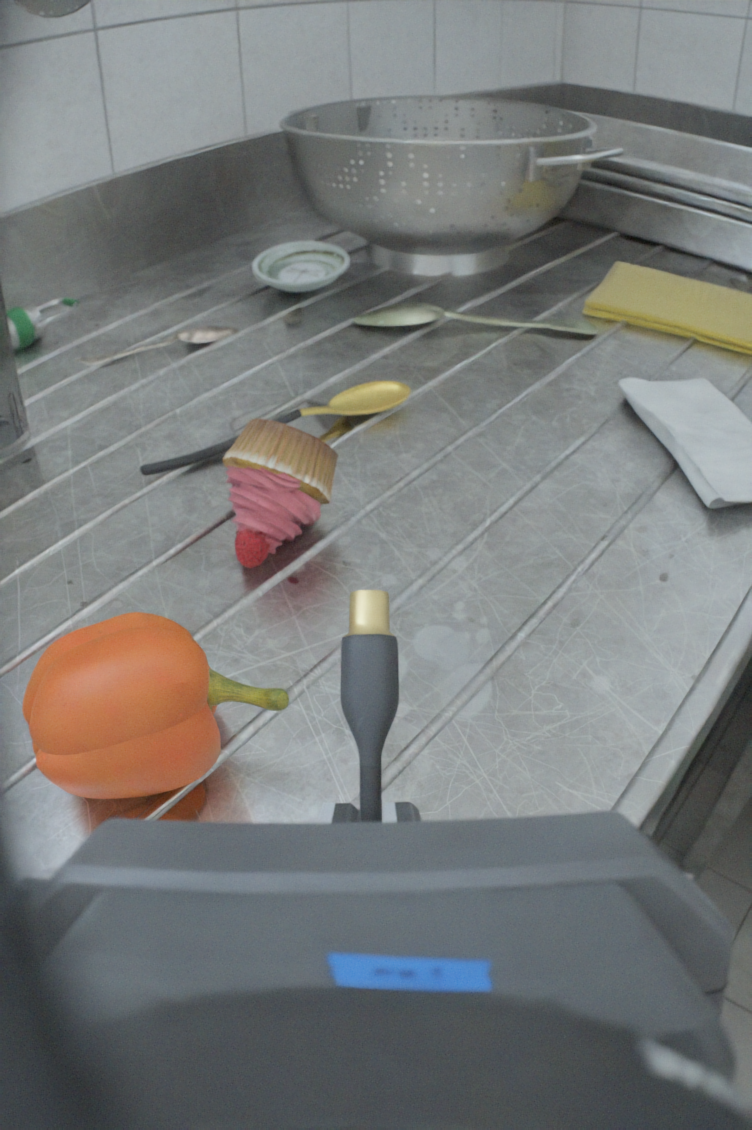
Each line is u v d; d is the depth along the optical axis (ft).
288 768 1.138
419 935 0.313
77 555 1.520
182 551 1.518
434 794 1.097
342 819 0.574
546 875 0.357
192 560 1.496
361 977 0.277
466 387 1.972
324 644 1.324
